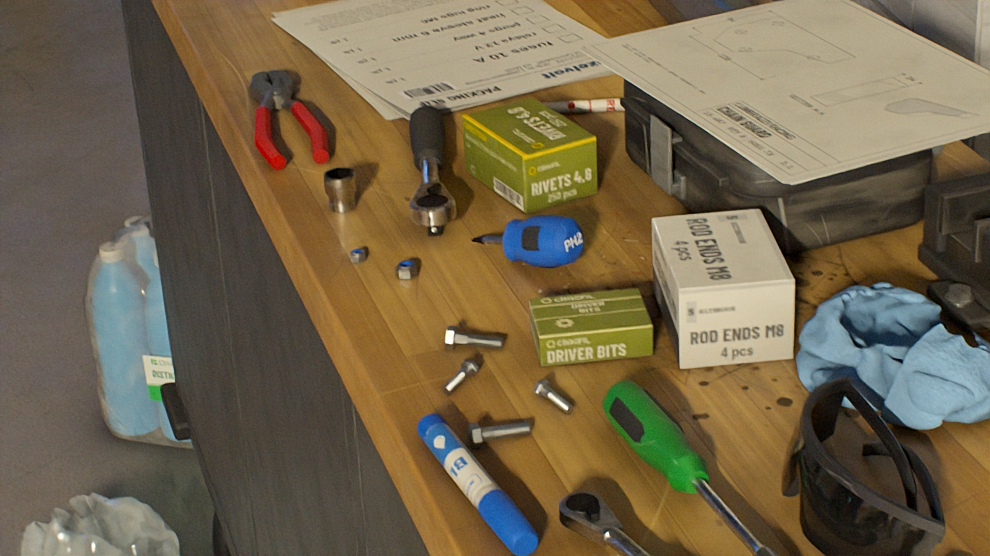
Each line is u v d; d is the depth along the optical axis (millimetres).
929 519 1015
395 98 1633
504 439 1181
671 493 1123
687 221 1296
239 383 2039
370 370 1260
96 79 4355
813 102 1398
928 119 1362
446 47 1734
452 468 1134
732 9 1725
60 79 4366
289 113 1630
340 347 1316
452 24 1783
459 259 1387
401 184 1500
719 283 1219
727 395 1211
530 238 1345
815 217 1356
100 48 4520
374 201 1476
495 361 1261
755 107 1395
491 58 1706
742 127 1367
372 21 1800
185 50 1818
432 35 1761
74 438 3058
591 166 1454
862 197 1364
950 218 1311
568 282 1349
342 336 1304
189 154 2094
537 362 1258
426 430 1168
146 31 2279
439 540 1121
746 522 1094
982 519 1085
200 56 1753
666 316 1277
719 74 1451
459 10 1813
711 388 1219
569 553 1077
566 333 1242
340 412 1474
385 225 1440
